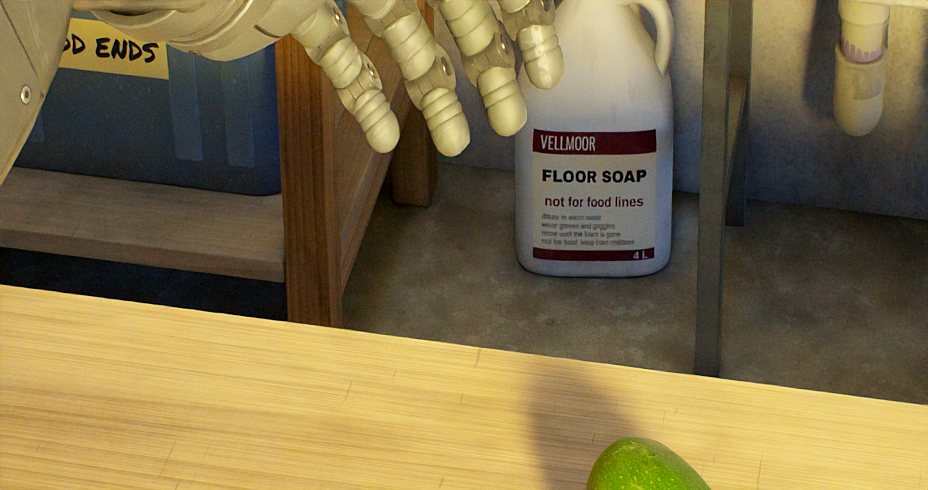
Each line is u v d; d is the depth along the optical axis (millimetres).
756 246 2849
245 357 1152
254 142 2513
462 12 897
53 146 2566
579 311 2765
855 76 2609
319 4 780
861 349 2707
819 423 1110
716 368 2666
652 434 1106
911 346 2709
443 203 2921
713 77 2527
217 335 1164
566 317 2757
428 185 2903
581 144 2736
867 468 1087
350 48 895
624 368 1141
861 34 2593
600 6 2710
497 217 2899
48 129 2558
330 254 2454
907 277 2801
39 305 1183
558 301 2779
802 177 2891
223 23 752
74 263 2846
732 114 2744
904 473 1084
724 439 1103
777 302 2771
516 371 1141
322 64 896
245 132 2506
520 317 2758
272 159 2524
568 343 2723
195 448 1104
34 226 2512
